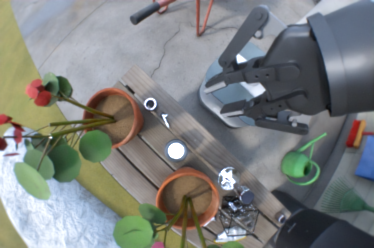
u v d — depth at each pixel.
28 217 0.556
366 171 0.483
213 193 0.237
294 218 0.540
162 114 0.332
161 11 0.949
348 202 0.495
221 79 0.128
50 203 0.649
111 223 0.759
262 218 0.322
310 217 0.475
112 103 0.250
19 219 0.516
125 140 0.220
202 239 0.139
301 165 0.714
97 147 0.145
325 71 0.059
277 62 0.078
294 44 0.063
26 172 0.068
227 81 0.118
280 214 0.310
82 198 0.778
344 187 0.583
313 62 0.062
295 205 0.637
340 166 0.752
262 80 0.092
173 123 0.339
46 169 0.097
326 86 0.064
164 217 0.151
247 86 0.614
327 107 0.074
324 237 0.327
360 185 0.509
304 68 0.068
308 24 0.053
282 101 0.093
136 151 0.331
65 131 0.117
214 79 0.134
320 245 0.313
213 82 0.139
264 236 0.317
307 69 0.067
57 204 0.668
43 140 0.119
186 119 0.341
